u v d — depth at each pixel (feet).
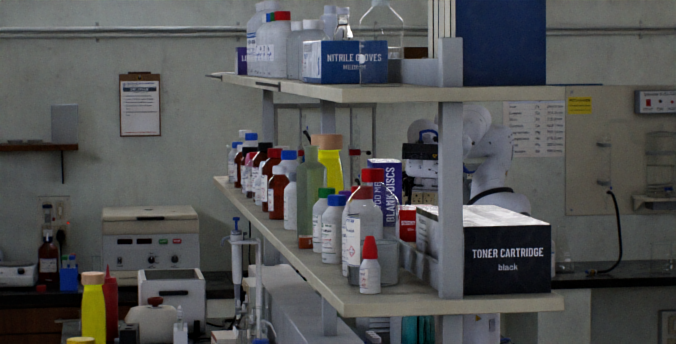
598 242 22.306
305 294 13.873
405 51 9.175
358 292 7.952
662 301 22.486
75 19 21.139
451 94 7.600
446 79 7.642
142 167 21.373
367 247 7.892
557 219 22.204
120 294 19.676
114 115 21.282
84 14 21.151
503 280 7.840
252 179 12.989
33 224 21.219
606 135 22.177
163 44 21.317
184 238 19.939
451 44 7.636
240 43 21.457
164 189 21.431
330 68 8.735
